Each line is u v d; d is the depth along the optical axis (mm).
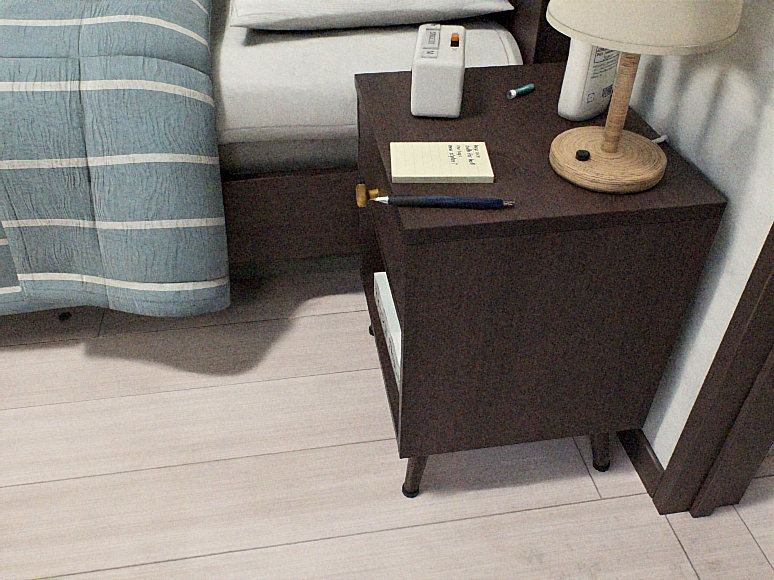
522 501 951
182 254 968
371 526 919
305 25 1026
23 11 921
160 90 907
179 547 893
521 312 741
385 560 882
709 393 792
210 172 975
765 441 859
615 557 887
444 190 703
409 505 944
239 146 1064
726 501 939
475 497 955
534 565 878
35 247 981
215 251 1004
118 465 991
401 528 918
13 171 907
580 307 751
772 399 785
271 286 1310
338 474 982
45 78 883
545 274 712
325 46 1027
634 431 982
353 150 1100
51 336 1198
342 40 1042
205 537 905
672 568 876
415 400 804
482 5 1050
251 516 929
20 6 930
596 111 826
